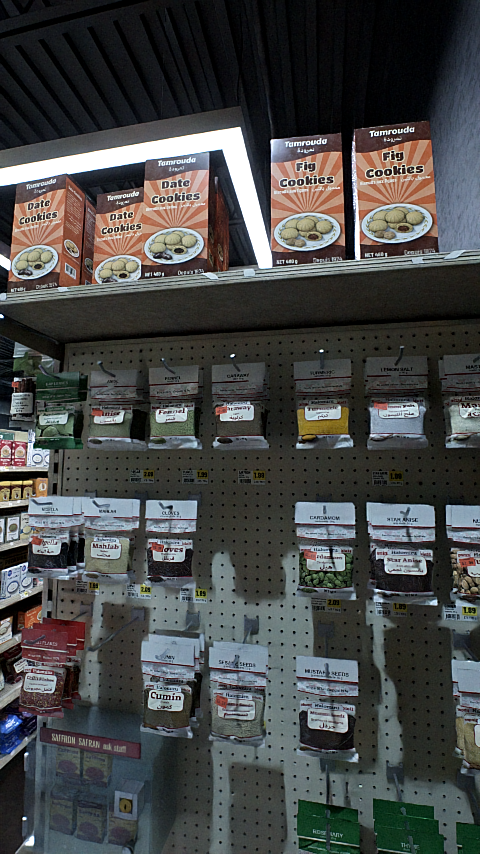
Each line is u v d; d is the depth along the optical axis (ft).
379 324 2.776
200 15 6.796
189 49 7.435
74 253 2.631
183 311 2.650
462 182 3.978
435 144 4.831
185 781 2.706
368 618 2.594
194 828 2.660
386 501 2.636
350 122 9.059
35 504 2.478
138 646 2.874
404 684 2.509
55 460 3.255
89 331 3.047
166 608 2.864
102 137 6.027
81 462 3.121
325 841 2.070
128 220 2.710
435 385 2.670
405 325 2.741
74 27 5.319
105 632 2.934
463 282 2.201
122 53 7.382
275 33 7.140
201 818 2.658
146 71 7.867
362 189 2.185
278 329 2.992
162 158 2.447
